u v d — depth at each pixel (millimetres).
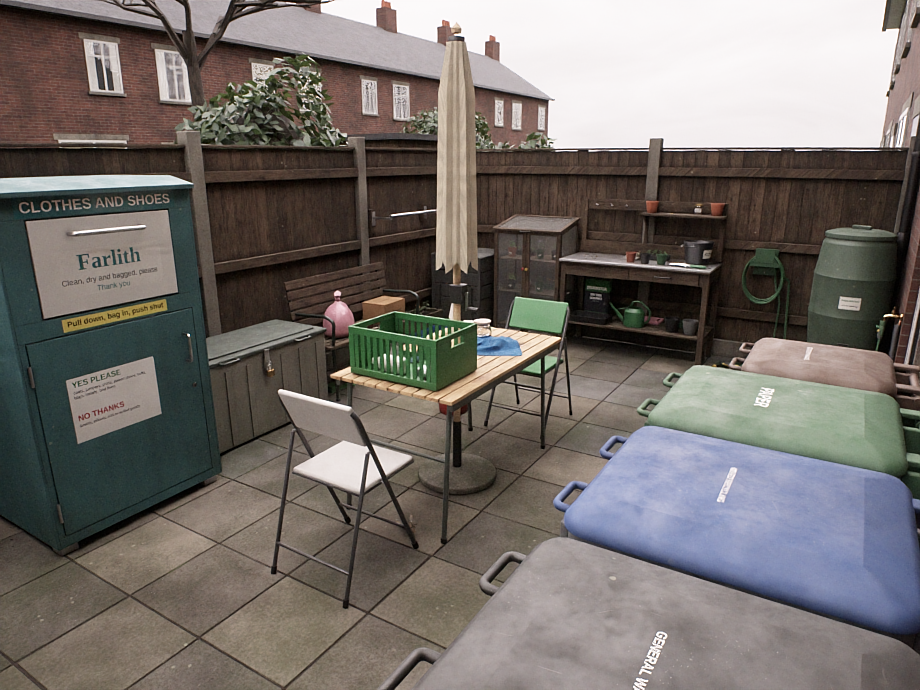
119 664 2223
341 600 2572
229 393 3796
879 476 1415
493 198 6578
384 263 5855
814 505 1284
